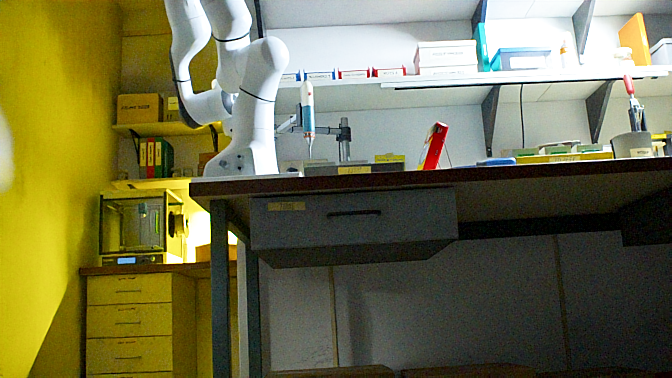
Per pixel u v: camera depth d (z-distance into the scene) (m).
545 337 2.185
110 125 3.996
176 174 3.941
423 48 2.184
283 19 2.354
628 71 2.115
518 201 1.871
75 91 3.441
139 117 3.948
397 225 1.539
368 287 2.216
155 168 3.869
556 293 2.220
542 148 1.675
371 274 2.227
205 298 3.900
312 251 1.624
